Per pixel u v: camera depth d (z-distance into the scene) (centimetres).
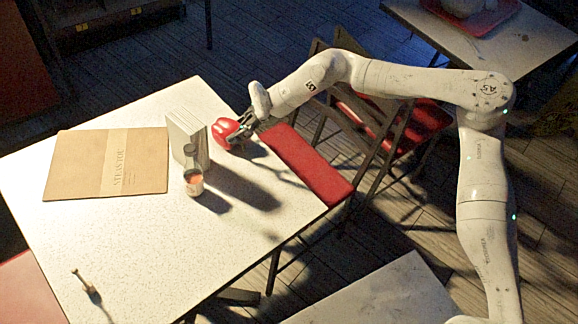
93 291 81.8
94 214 92.8
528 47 155.3
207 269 88.0
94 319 79.3
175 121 90.8
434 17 160.5
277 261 137.6
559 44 159.1
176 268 87.4
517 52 152.4
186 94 119.2
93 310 80.3
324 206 101.2
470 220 65.4
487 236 63.3
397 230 186.4
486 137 74.2
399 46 273.6
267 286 154.6
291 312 158.4
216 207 97.5
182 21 261.1
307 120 222.0
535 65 148.6
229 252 91.0
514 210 65.1
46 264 84.7
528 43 157.0
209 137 110.4
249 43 256.9
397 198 197.3
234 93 228.2
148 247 89.5
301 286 165.2
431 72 74.2
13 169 97.4
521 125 239.7
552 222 199.3
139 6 197.7
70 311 79.7
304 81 85.0
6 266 110.0
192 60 240.9
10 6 154.6
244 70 240.9
